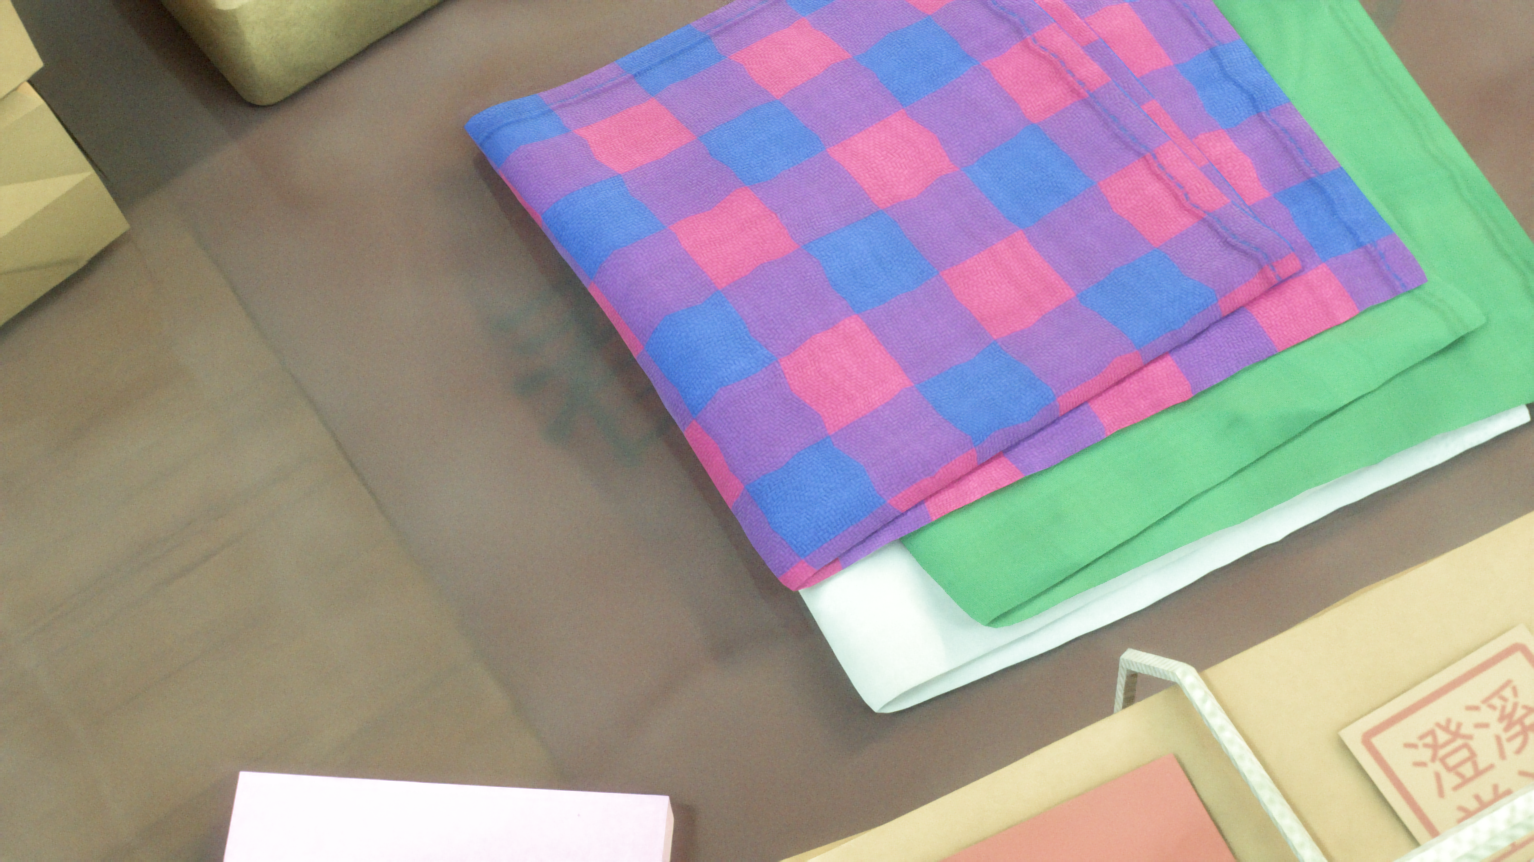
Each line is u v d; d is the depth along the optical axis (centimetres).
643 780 46.2
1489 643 29.4
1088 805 28.7
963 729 46.3
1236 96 51.9
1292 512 47.8
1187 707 29.4
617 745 46.6
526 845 44.6
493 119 53.0
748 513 47.5
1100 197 50.4
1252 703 29.4
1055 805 28.9
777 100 52.4
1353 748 28.9
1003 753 46.0
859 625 46.6
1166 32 52.8
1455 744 28.8
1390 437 47.7
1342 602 30.3
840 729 46.4
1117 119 51.4
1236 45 52.7
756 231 50.1
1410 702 29.1
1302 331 48.8
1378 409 48.1
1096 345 48.3
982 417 47.6
